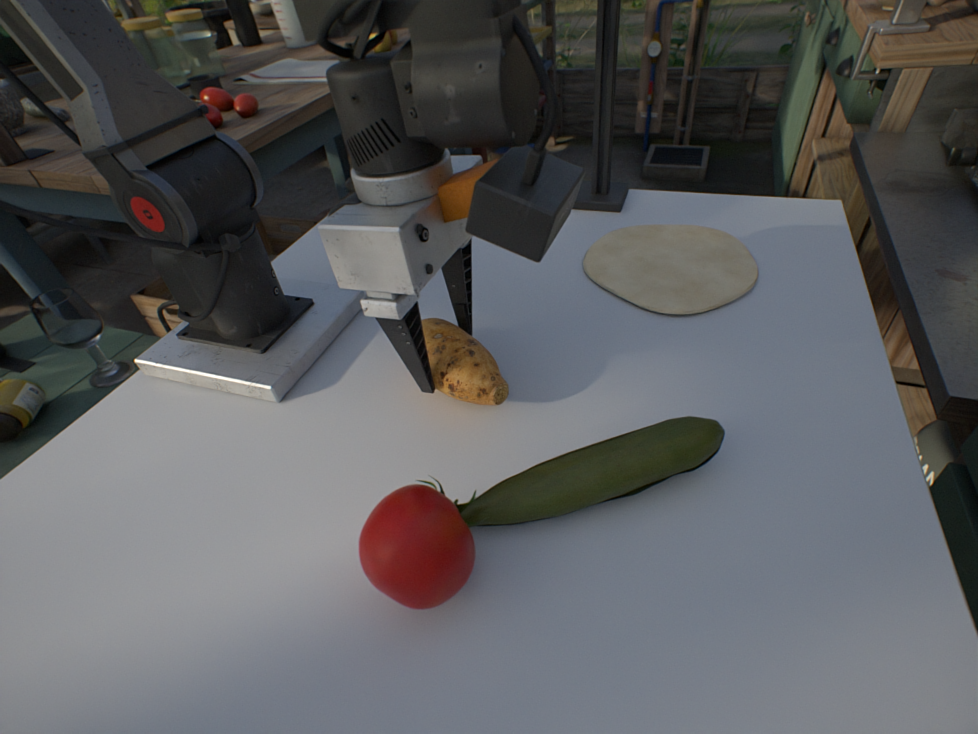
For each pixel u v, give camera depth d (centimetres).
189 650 28.4
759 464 34.2
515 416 39.2
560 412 39.2
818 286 48.1
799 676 25.1
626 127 331.7
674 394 39.5
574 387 41.0
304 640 28.3
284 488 36.0
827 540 30.0
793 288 48.2
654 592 28.6
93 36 34.0
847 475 33.1
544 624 27.8
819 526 30.7
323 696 26.2
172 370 44.4
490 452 36.9
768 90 294.5
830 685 24.8
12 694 27.8
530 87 27.9
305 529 33.4
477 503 31.4
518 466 35.8
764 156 295.3
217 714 26.0
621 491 31.3
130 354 108.6
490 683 26.0
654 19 274.6
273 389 41.4
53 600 31.4
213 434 40.5
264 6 291.8
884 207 91.5
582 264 54.4
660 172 281.0
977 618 51.6
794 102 228.4
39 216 34.6
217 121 110.5
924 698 24.2
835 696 24.5
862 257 135.2
